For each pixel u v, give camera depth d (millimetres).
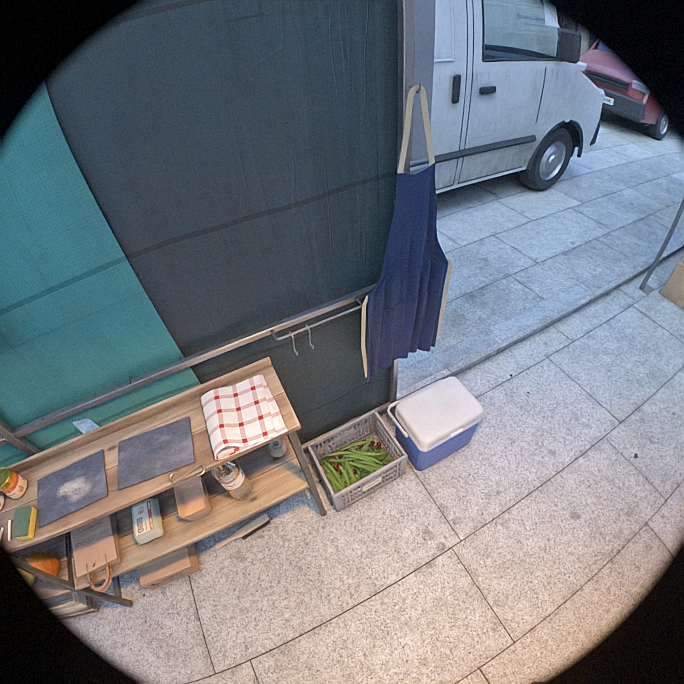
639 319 2364
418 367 2118
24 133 550
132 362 1017
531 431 1864
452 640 1254
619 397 1944
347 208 1044
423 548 1519
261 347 1243
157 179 757
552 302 2417
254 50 674
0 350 787
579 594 1295
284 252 1031
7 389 853
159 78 633
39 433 993
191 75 653
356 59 775
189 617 1373
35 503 889
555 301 2421
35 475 954
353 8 691
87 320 868
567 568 1380
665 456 1652
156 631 1328
